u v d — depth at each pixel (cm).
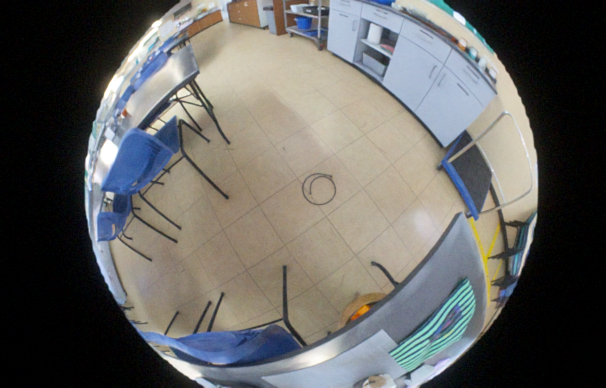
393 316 21.1
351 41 111.4
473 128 97.9
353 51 120.3
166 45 101.7
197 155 114.4
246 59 156.5
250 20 183.6
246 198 103.9
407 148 115.3
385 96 132.5
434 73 72.5
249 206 102.3
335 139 116.6
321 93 131.4
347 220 99.7
